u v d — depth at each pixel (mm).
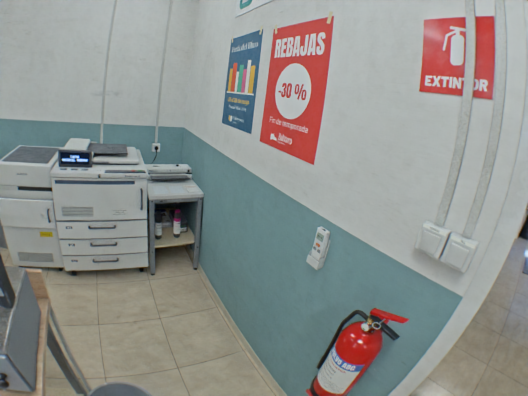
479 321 1219
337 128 888
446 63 536
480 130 456
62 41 1986
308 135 1021
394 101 686
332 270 840
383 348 573
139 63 2366
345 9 853
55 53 1974
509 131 388
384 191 698
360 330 563
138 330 1336
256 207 1344
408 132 641
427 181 577
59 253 1628
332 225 871
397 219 645
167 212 2605
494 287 1581
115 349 1125
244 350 1309
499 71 400
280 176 1175
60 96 2064
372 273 688
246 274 1395
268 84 1298
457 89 511
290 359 954
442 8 532
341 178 856
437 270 503
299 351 913
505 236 357
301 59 1075
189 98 2557
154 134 2551
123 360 1059
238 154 1558
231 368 1152
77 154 1645
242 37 1580
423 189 585
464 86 484
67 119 2127
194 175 2308
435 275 504
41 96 1975
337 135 886
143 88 2426
